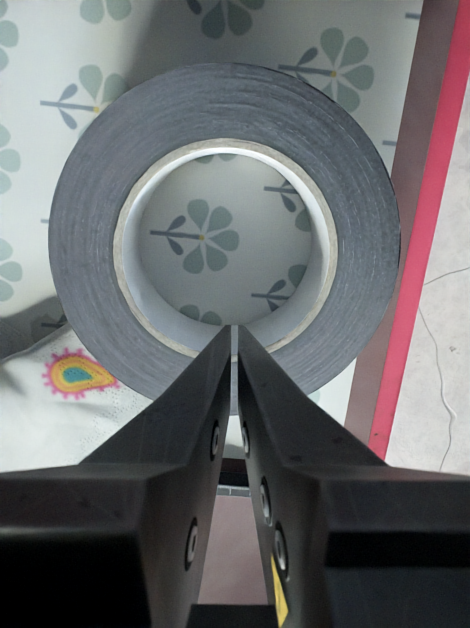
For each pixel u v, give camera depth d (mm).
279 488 74
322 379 193
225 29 192
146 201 203
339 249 179
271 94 163
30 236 213
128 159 168
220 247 216
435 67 199
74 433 227
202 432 83
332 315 185
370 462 73
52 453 230
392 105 201
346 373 234
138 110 164
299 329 187
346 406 239
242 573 268
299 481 61
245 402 105
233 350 193
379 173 171
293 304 210
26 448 227
